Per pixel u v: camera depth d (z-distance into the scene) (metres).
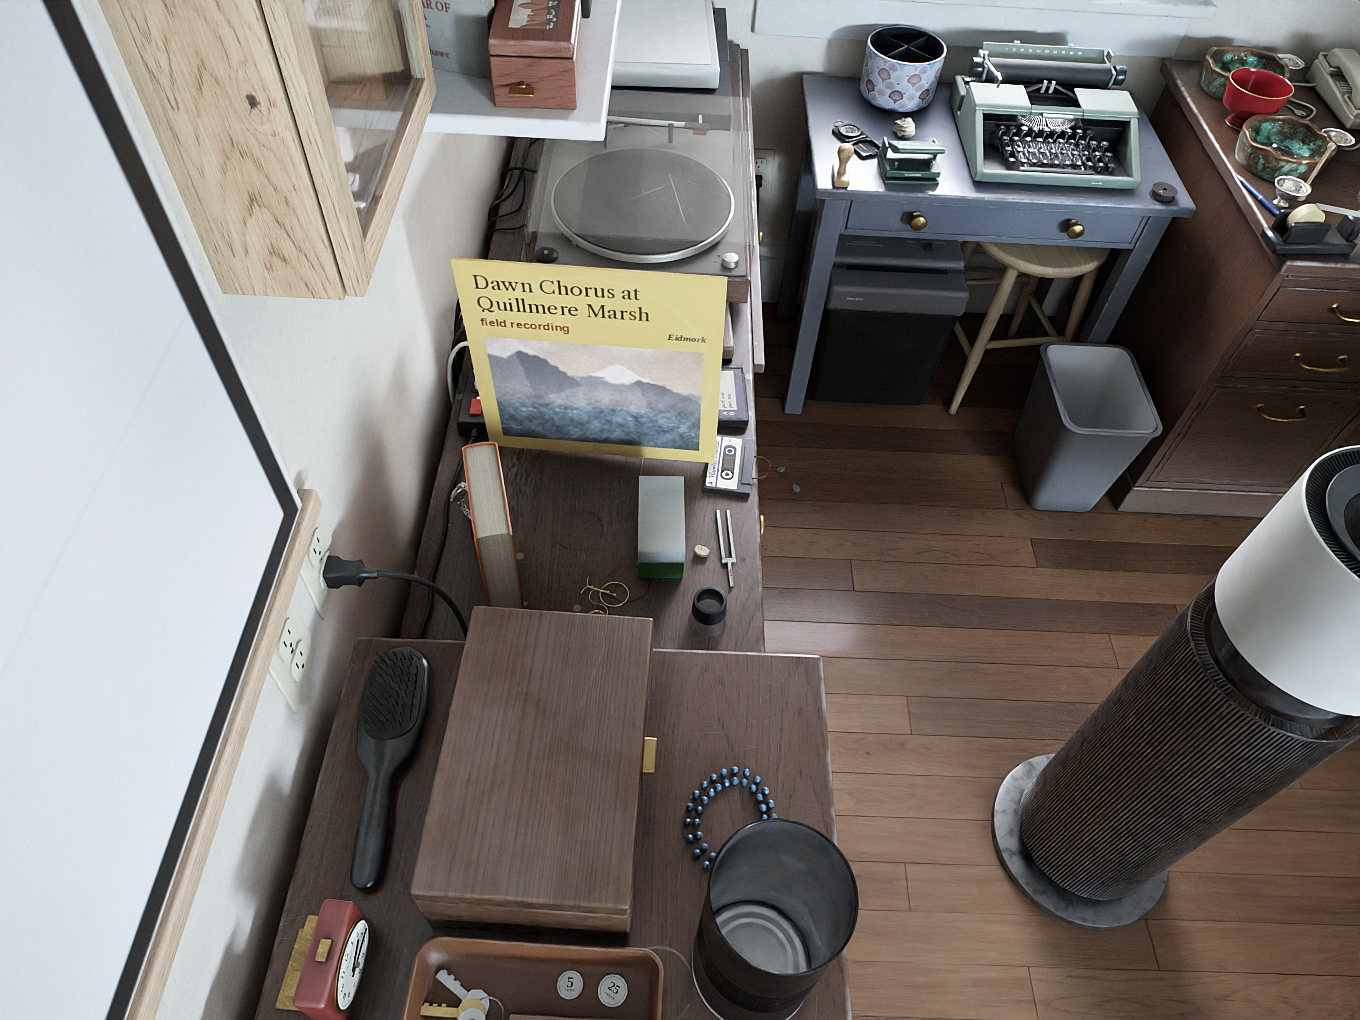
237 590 0.702
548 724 0.805
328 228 0.648
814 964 0.763
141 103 0.576
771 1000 0.663
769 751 0.901
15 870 0.467
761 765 0.892
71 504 0.499
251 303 0.741
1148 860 1.463
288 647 0.830
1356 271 1.642
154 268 0.570
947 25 2.033
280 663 0.820
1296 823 1.774
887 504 2.206
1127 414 2.101
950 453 2.316
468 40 0.922
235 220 0.642
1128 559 2.140
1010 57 1.958
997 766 1.816
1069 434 1.988
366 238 0.694
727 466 1.293
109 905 0.551
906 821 1.741
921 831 1.731
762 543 2.119
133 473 0.557
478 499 0.983
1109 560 2.136
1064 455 2.039
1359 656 0.982
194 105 0.577
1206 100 1.964
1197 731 1.203
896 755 1.820
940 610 2.031
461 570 1.179
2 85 0.435
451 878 0.723
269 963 0.769
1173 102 2.061
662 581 1.183
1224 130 1.892
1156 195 1.865
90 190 0.504
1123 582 2.100
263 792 0.805
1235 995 1.584
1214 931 1.646
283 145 0.597
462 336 1.516
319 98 0.590
